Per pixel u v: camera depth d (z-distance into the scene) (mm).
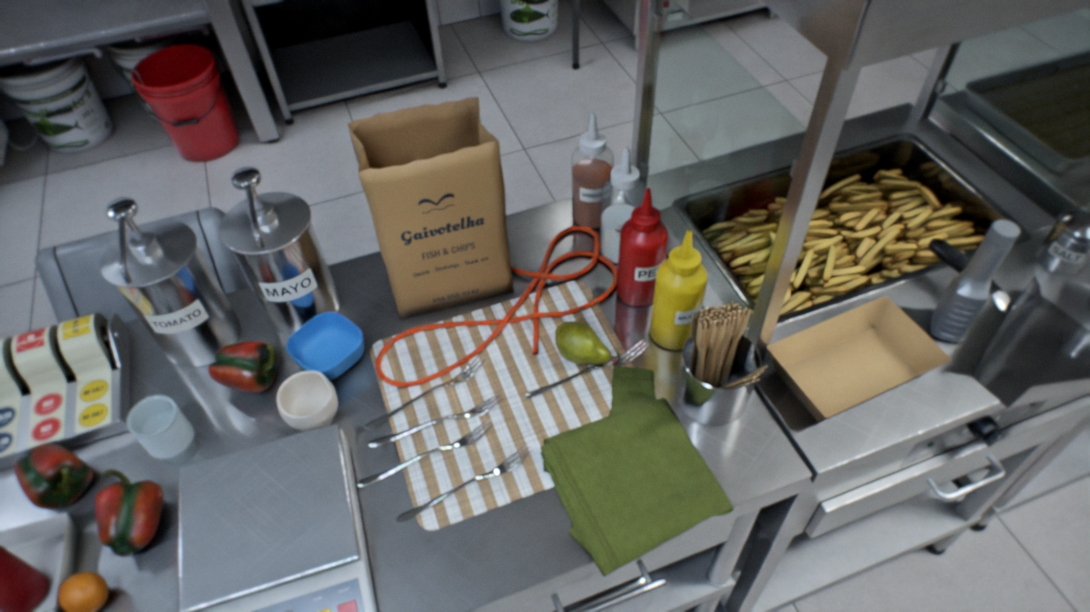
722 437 1013
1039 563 1779
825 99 740
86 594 857
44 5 2392
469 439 1018
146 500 916
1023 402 1022
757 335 1028
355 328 1109
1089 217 1129
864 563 1593
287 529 882
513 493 967
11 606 862
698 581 1323
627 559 906
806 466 982
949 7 685
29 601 876
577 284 1203
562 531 933
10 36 2421
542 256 1250
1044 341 1100
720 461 990
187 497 914
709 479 960
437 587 893
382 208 997
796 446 1011
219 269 1439
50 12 2413
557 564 906
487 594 886
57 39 2477
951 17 696
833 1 684
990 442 1109
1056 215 1331
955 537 1726
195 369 1119
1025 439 1223
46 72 2704
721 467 984
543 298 1186
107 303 1398
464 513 952
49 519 931
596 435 1000
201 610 841
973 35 725
